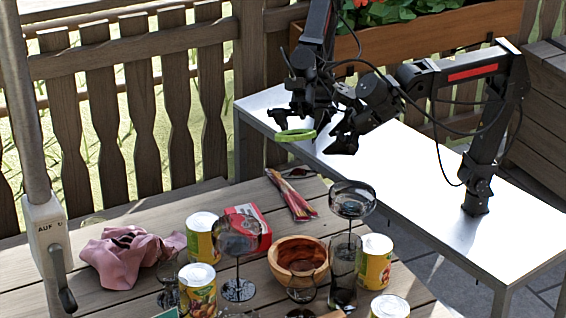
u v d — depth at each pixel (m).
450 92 3.436
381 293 1.843
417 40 2.910
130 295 1.834
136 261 1.855
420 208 2.133
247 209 2.011
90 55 2.572
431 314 1.790
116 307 1.802
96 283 1.866
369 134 2.428
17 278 1.878
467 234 2.047
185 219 2.059
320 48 2.160
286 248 1.903
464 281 2.998
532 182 3.511
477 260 1.967
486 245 2.013
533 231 2.059
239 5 2.717
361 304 1.814
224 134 3.010
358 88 1.826
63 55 2.532
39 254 1.492
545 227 2.072
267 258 1.938
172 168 2.979
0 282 1.867
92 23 2.577
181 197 2.644
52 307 1.622
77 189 2.840
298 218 2.051
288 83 1.995
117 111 2.760
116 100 2.738
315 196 2.143
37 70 2.518
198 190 2.676
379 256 1.797
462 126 3.512
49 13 2.405
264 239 1.943
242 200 2.126
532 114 3.361
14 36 1.313
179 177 3.013
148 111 2.815
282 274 1.806
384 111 1.832
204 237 1.866
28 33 3.149
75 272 1.896
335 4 2.243
